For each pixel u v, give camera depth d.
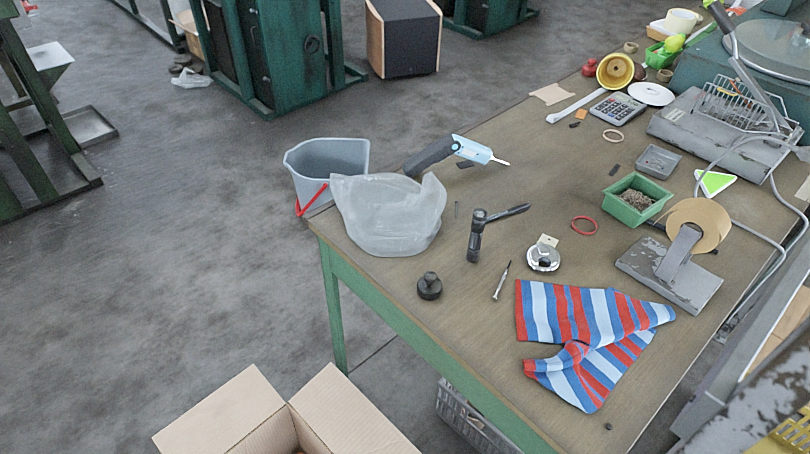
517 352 0.856
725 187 1.194
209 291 1.917
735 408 0.477
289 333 1.796
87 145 2.531
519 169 1.220
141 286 1.923
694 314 0.918
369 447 1.209
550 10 4.025
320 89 2.883
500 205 1.124
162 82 3.017
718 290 0.969
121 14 3.693
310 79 2.794
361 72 3.085
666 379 0.829
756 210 1.141
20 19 2.041
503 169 1.218
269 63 2.557
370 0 3.046
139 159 2.480
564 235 1.063
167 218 2.192
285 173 2.440
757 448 1.551
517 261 1.005
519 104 1.437
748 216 1.126
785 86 1.295
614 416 0.781
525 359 0.821
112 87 2.956
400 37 2.932
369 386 1.661
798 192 0.836
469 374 0.897
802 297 1.974
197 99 2.894
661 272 0.947
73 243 2.069
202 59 3.228
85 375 1.655
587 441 0.751
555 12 3.999
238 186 2.360
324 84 2.883
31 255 2.015
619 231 1.077
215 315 1.840
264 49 2.513
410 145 2.641
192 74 3.044
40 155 2.476
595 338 0.849
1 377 1.640
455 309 0.916
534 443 0.842
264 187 2.361
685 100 1.366
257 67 2.657
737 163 1.210
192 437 1.219
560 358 0.816
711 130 1.263
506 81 3.168
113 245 2.069
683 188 1.189
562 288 0.955
